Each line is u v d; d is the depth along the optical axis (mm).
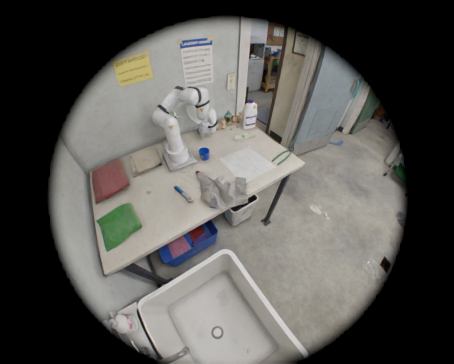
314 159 2428
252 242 1614
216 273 889
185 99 829
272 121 2601
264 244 1603
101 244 670
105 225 713
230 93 1194
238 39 914
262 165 998
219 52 923
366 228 1705
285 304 1273
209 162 1009
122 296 675
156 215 771
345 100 1949
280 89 2167
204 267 688
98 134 860
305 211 1847
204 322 782
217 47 893
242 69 1085
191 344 714
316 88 1592
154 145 1116
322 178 2180
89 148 877
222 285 900
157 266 1451
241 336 744
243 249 1570
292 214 1820
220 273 939
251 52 3604
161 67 814
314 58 1392
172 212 783
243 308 828
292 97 2074
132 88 806
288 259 1511
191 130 1235
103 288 568
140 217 762
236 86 1177
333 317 1182
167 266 1456
